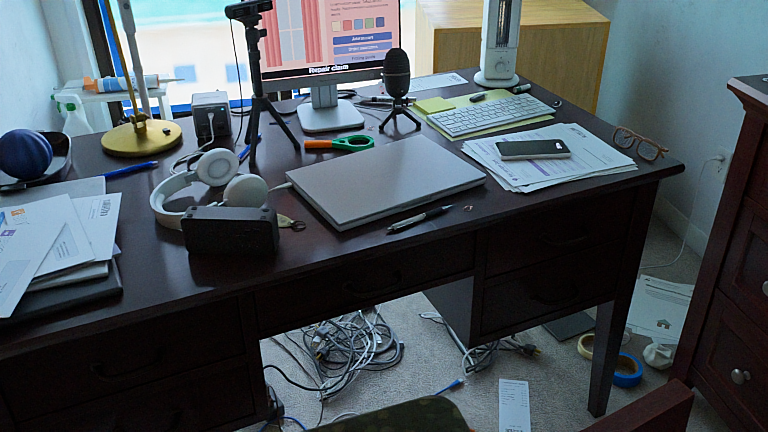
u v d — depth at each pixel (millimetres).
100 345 1024
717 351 1623
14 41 2262
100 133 1518
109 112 2938
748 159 1424
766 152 1380
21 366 985
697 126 2310
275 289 1114
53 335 945
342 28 1455
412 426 1157
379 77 1529
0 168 1284
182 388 1131
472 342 1394
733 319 1540
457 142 1456
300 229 1165
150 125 1502
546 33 2238
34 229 1108
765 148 1381
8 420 1012
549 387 1842
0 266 1022
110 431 1110
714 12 2163
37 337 938
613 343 1614
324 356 1912
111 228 1118
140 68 1711
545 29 2231
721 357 1611
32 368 994
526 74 2307
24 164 1271
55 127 2594
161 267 1074
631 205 1408
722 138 2192
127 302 999
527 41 2246
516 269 1349
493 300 1362
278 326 1157
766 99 1312
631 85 2685
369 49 1493
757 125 1388
